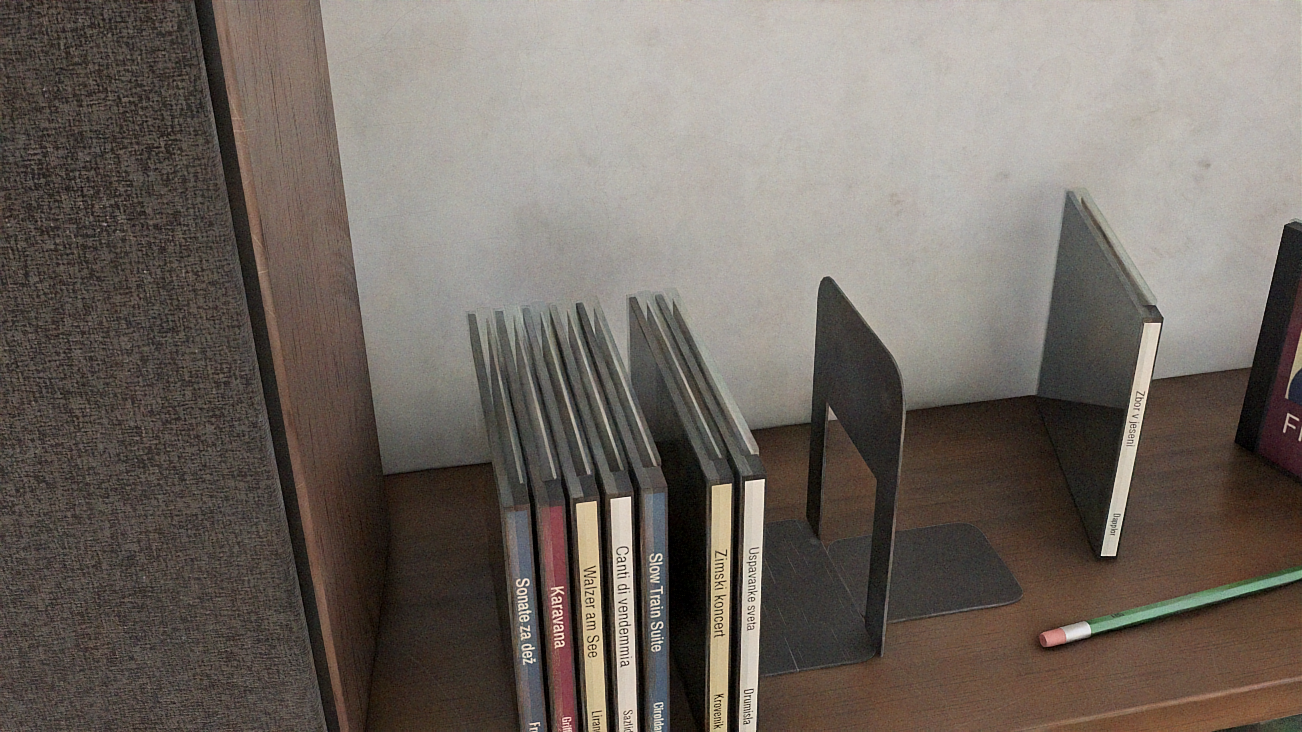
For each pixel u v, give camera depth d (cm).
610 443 44.7
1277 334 61.7
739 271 63.8
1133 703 49.8
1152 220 67.2
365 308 60.7
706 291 63.9
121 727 42.5
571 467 42.9
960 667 51.8
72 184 33.6
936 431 67.6
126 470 37.8
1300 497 61.6
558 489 41.8
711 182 61.2
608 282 62.6
